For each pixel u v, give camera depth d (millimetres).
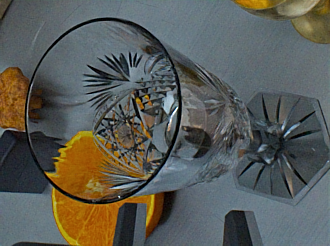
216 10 494
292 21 463
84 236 473
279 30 468
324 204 433
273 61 466
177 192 482
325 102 444
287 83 459
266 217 449
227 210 462
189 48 498
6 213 548
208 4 497
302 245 435
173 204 481
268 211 449
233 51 481
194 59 495
